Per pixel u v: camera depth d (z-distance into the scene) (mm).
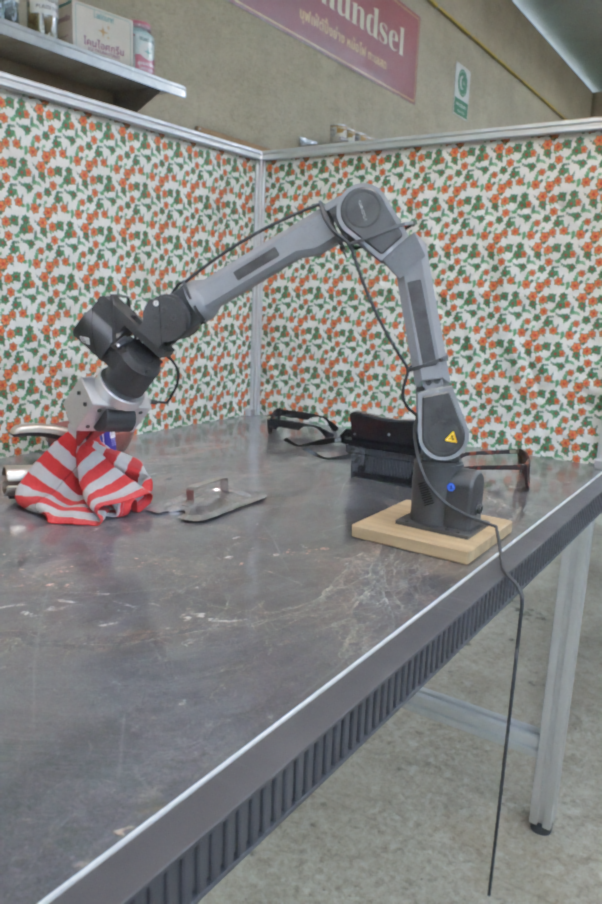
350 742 557
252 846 456
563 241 1390
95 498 968
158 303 898
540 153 1389
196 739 493
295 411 1698
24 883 366
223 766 471
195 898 414
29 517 962
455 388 1562
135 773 456
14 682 556
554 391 1443
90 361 1425
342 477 1245
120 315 919
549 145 1377
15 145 1224
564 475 1321
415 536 888
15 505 1013
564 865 1464
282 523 977
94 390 953
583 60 6367
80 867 379
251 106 2866
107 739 489
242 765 472
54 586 740
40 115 1254
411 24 3823
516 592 881
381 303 1631
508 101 5147
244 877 1406
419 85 4003
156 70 2437
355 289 1663
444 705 1635
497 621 2604
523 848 1508
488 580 809
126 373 929
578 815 1613
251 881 1397
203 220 1627
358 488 1176
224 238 1694
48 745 480
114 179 1406
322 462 1354
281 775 475
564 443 1448
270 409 1855
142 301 1513
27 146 1243
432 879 1418
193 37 2553
